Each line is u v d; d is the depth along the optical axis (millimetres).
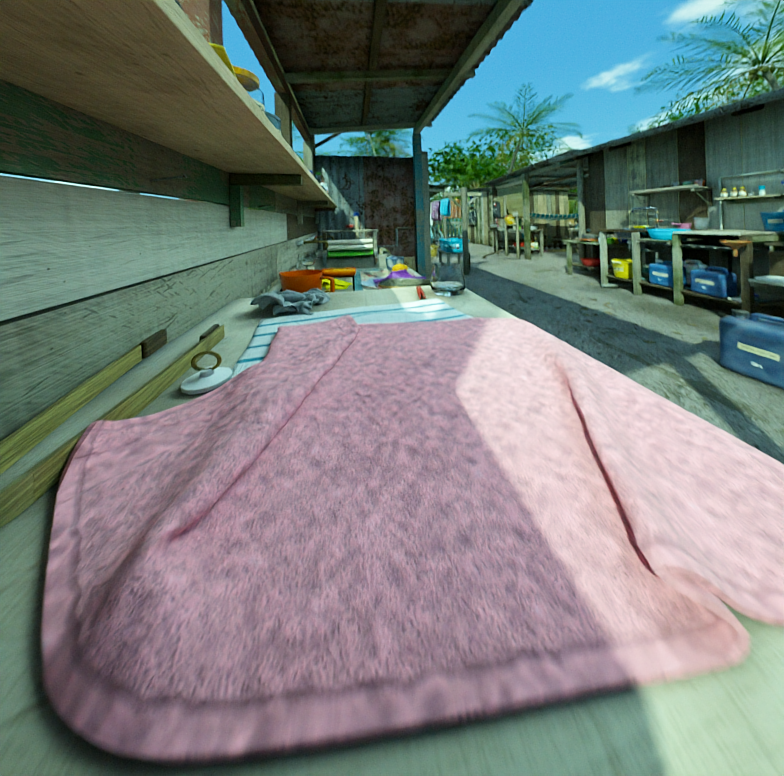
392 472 203
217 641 121
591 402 243
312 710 105
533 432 239
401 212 2892
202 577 141
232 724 102
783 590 135
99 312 347
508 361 355
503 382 308
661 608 130
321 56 1579
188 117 350
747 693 109
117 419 252
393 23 1400
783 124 2382
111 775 94
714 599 125
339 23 1349
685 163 3083
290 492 189
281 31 1355
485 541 159
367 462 211
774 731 102
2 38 199
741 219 2655
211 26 710
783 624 126
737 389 1326
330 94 2059
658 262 2882
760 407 1199
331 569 147
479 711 104
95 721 102
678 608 130
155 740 99
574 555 151
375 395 291
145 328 423
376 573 145
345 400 283
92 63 231
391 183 2868
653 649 118
